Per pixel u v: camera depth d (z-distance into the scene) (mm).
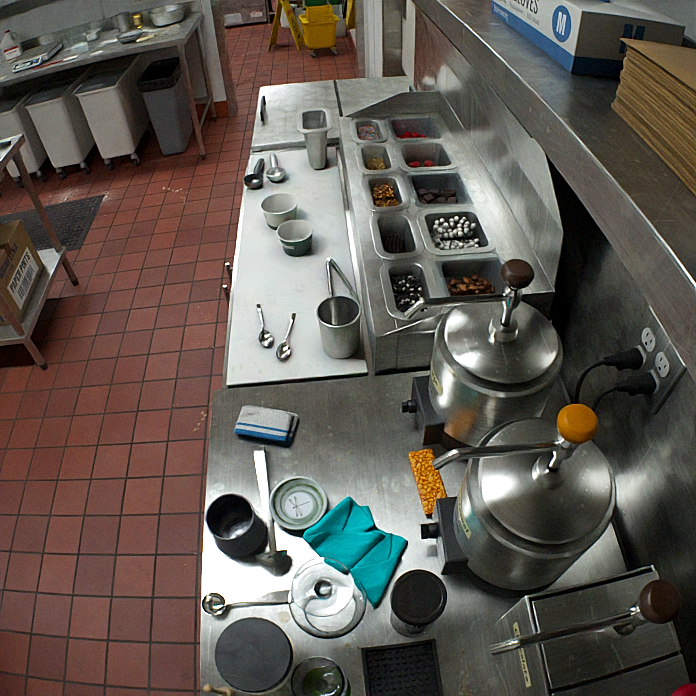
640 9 419
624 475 766
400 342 960
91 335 2379
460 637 685
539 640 440
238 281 1214
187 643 1462
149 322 2420
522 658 555
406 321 964
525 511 580
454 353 750
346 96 1886
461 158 1367
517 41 500
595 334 844
